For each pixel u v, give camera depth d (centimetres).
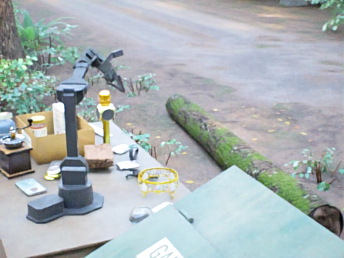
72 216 208.7
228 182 183.8
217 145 502.4
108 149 252.2
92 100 674.8
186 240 163.5
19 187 230.9
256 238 156.7
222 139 502.4
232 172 187.7
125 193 227.3
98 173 246.3
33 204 205.6
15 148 240.8
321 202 371.3
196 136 553.4
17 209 214.0
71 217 208.0
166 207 180.9
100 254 173.4
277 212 162.5
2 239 192.9
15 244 189.8
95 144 280.4
